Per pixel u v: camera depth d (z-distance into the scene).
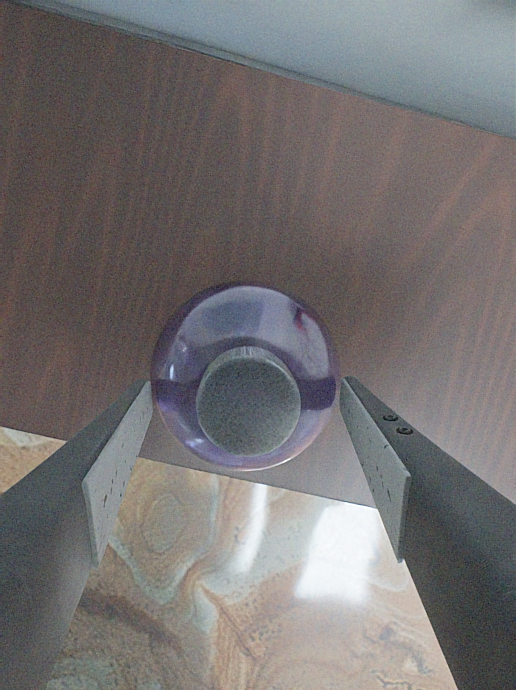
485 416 0.260
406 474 0.089
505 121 0.835
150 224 0.241
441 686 0.282
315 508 0.264
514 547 0.066
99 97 0.232
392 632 0.276
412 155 0.240
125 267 0.243
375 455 0.109
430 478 0.086
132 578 0.266
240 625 0.272
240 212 0.241
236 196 0.240
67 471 0.090
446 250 0.247
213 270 0.245
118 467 0.109
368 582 0.271
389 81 0.805
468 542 0.069
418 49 0.690
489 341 0.254
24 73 0.229
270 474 0.261
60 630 0.076
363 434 0.120
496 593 0.060
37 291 0.244
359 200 0.242
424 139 0.239
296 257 0.245
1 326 0.246
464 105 0.818
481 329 0.253
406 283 0.249
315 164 0.239
